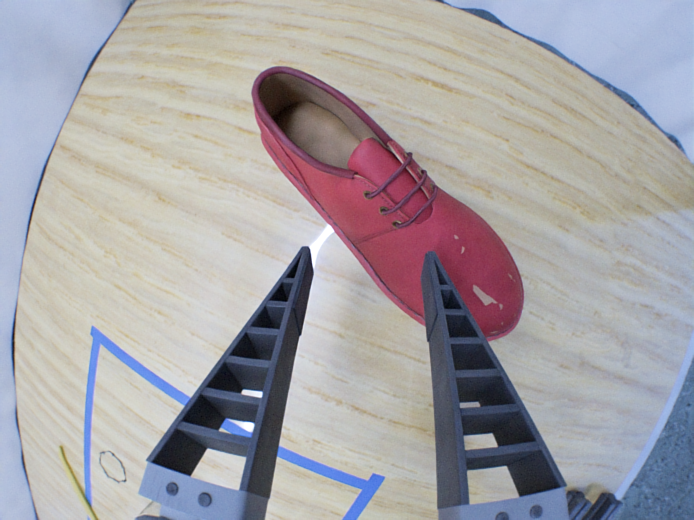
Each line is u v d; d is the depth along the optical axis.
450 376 0.099
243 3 0.279
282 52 0.274
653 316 0.241
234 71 0.277
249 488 0.070
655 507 0.813
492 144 0.258
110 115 0.289
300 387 0.267
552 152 0.254
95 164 0.288
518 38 0.257
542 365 0.251
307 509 0.264
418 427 0.259
